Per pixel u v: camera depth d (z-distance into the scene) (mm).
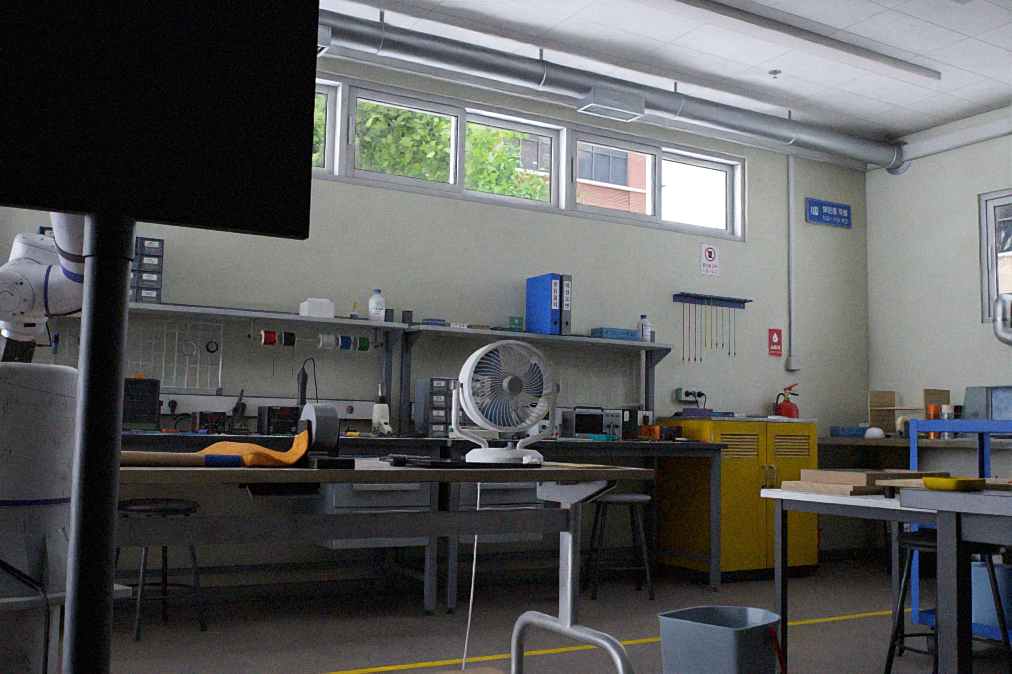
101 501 536
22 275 1843
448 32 4989
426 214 5083
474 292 5190
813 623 4235
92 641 529
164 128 574
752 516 5408
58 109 546
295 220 610
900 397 6415
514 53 5253
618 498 4788
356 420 4767
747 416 5566
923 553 5615
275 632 3831
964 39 4905
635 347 5518
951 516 1292
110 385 543
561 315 5115
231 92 595
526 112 5445
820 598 4890
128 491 4270
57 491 1242
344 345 4608
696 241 5973
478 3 4638
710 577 5079
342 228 4850
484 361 2635
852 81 5542
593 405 5513
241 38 601
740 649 2763
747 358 6111
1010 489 1297
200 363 4463
